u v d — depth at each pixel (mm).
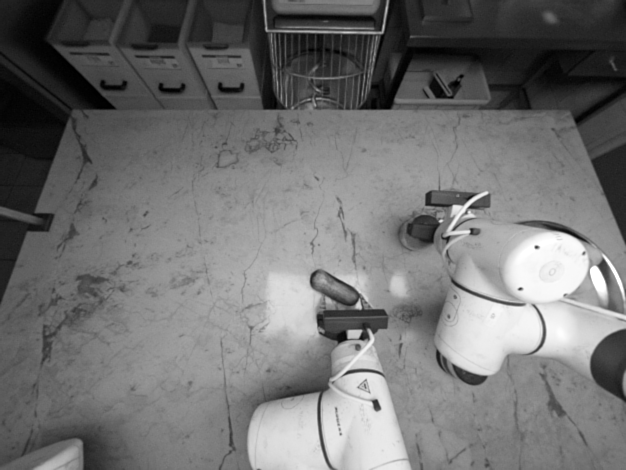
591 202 703
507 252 277
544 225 662
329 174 729
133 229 674
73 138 765
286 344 586
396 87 1118
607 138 1265
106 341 587
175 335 591
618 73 1005
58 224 678
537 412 545
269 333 593
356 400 327
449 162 743
